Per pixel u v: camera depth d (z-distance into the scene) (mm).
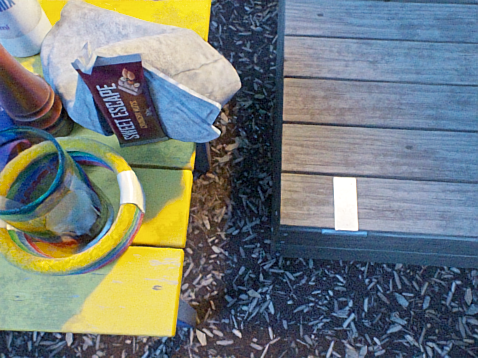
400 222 755
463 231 751
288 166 792
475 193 778
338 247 871
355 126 837
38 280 454
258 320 939
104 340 919
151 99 428
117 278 455
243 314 943
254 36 1231
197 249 996
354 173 790
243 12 1263
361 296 962
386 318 946
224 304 950
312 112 837
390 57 889
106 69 373
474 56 892
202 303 950
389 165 797
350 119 832
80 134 519
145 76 397
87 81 379
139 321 440
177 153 512
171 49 462
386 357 916
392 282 975
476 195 777
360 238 795
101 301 446
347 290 966
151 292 450
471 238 770
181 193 493
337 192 773
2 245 395
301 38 904
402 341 929
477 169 796
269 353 914
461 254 868
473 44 904
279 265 985
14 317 440
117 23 543
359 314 948
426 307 952
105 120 465
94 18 544
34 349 911
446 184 784
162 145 515
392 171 792
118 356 908
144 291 451
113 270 458
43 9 589
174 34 488
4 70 406
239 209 1034
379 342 927
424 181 786
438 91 859
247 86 1167
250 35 1232
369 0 961
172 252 467
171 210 485
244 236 1009
